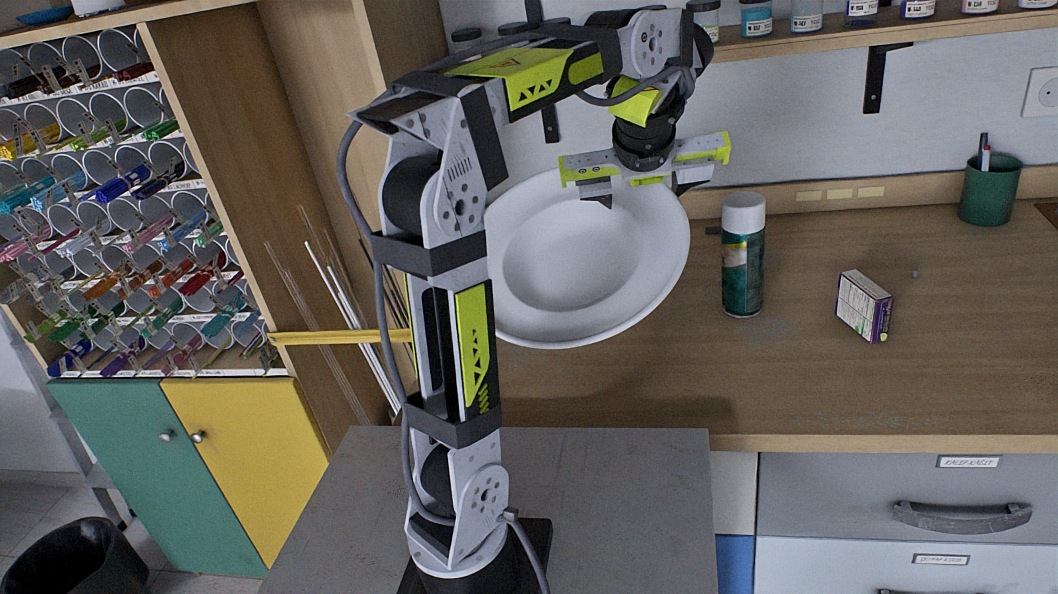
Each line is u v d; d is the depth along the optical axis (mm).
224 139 1141
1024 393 792
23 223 1335
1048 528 842
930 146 1185
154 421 1466
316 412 1393
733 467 880
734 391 882
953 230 1129
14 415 2163
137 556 1758
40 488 2341
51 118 1241
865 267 1078
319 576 697
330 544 732
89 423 1517
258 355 1382
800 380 878
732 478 892
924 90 1136
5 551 2100
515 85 474
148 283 1351
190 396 1396
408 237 516
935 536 885
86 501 2244
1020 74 1094
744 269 968
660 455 764
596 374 960
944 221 1159
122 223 1298
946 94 1132
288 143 1330
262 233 1237
